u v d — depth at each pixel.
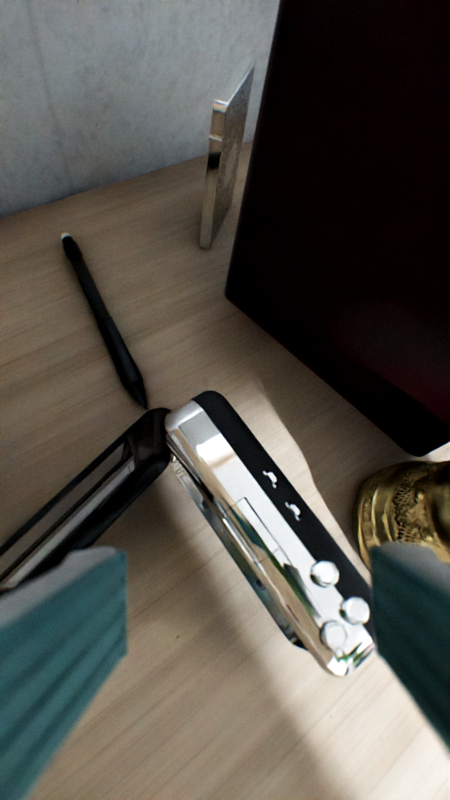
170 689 0.176
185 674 0.179
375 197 0.157
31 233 0.281
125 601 0.092
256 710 0.176
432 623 0.060
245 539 0.132
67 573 0.073
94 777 0.160
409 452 0.241
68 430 0.221
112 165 0.316
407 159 0.141
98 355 0.244
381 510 0.200
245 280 0.249
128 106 0.287
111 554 0.089
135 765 0.163
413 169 0.141
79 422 0.224
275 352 0.262
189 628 0.187
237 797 0.163
